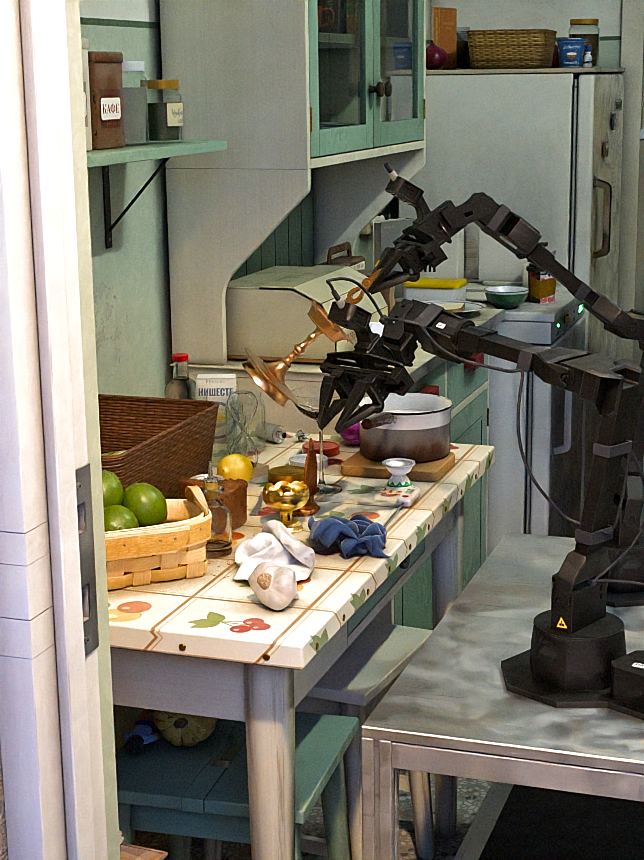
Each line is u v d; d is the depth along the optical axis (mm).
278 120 2829
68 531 1235
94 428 1369
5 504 1192
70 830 1285
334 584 2026
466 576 3574
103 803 1354
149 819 2162
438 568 2758
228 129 2865
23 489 1186
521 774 1914
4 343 1160
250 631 1858
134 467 2231
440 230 2308
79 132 1309
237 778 2160
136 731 2262
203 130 2882
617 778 1874
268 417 2969
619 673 2009
